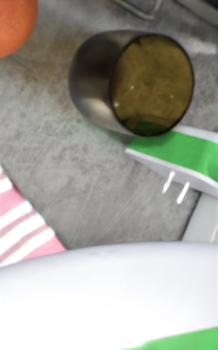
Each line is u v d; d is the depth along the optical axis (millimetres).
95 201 580
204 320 77
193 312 77
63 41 532
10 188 506
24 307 78
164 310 77
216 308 77
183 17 586
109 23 550
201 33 600
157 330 77
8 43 443
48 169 550
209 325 76
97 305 78
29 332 78
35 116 534
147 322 77
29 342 77
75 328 77
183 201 631
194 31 595
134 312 77
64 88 542
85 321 77
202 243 80
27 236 537
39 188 550
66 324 78
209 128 628
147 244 80
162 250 79
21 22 438
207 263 78
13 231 530
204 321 77
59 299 78
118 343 77
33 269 79
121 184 591
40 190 551
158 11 529
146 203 609
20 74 520
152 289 78
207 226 610
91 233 585
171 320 77
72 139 556
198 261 78
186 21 589
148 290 78
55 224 565
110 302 78
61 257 80
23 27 442
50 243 541
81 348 77
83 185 571
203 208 624
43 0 516
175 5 579
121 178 589
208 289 77
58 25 527
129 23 560
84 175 569
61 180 559
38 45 522
